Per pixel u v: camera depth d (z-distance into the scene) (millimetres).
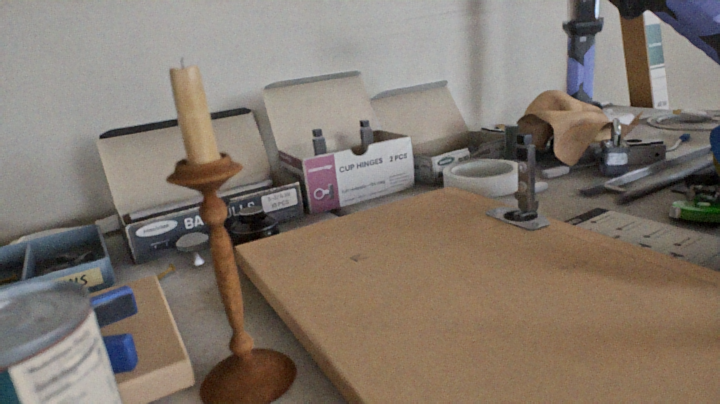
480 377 262
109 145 579
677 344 270
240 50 722
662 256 366
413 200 548
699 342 270
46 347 186
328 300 357
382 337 306
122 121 667
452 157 658
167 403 298
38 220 644
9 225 630
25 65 601
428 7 863
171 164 600
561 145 641
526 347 282
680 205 467
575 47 862
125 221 570
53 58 614
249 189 614
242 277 452
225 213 274
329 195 601
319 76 671
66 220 660
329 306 349
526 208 461
